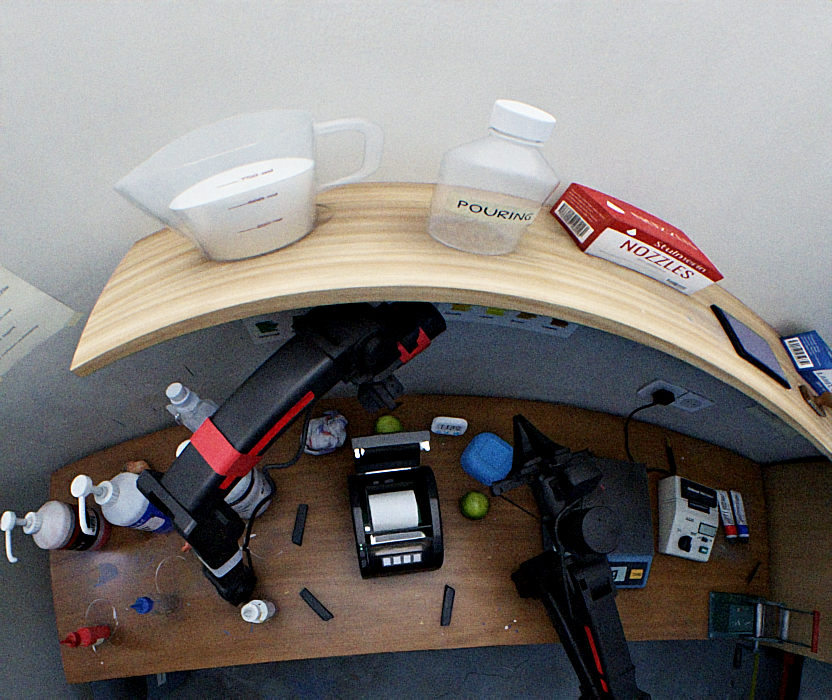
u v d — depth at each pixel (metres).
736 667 0.870
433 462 0.689
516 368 0.554
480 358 0.528
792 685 1.911
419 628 0.781
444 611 0.765
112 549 0.685
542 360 0.513
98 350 0.148
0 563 0.856
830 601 0.576
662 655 1.781
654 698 1.845
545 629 0.797
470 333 0.449
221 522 0.348
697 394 0.481
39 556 1.069
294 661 1.680
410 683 1.740
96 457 0.617
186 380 0.487
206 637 0.756
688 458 0.694
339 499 0.700
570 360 0.497
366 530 0.632
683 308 0.152
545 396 0.660
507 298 0.169
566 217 0.106
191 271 0.135
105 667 0.755
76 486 0.399
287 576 0.735
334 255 0.146
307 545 0.721
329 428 0.617
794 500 0.614
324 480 0.687
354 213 0.126
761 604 0.743
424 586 0.758
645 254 0.103
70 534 0.546
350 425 0.658
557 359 0.501
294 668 1.688
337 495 0.698
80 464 0.616
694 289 0.123
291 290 0.156
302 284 0.155
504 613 0.783
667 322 0.162
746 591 0.796
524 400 0.656
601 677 0.581
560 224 0.124
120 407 0.496
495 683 1.765
